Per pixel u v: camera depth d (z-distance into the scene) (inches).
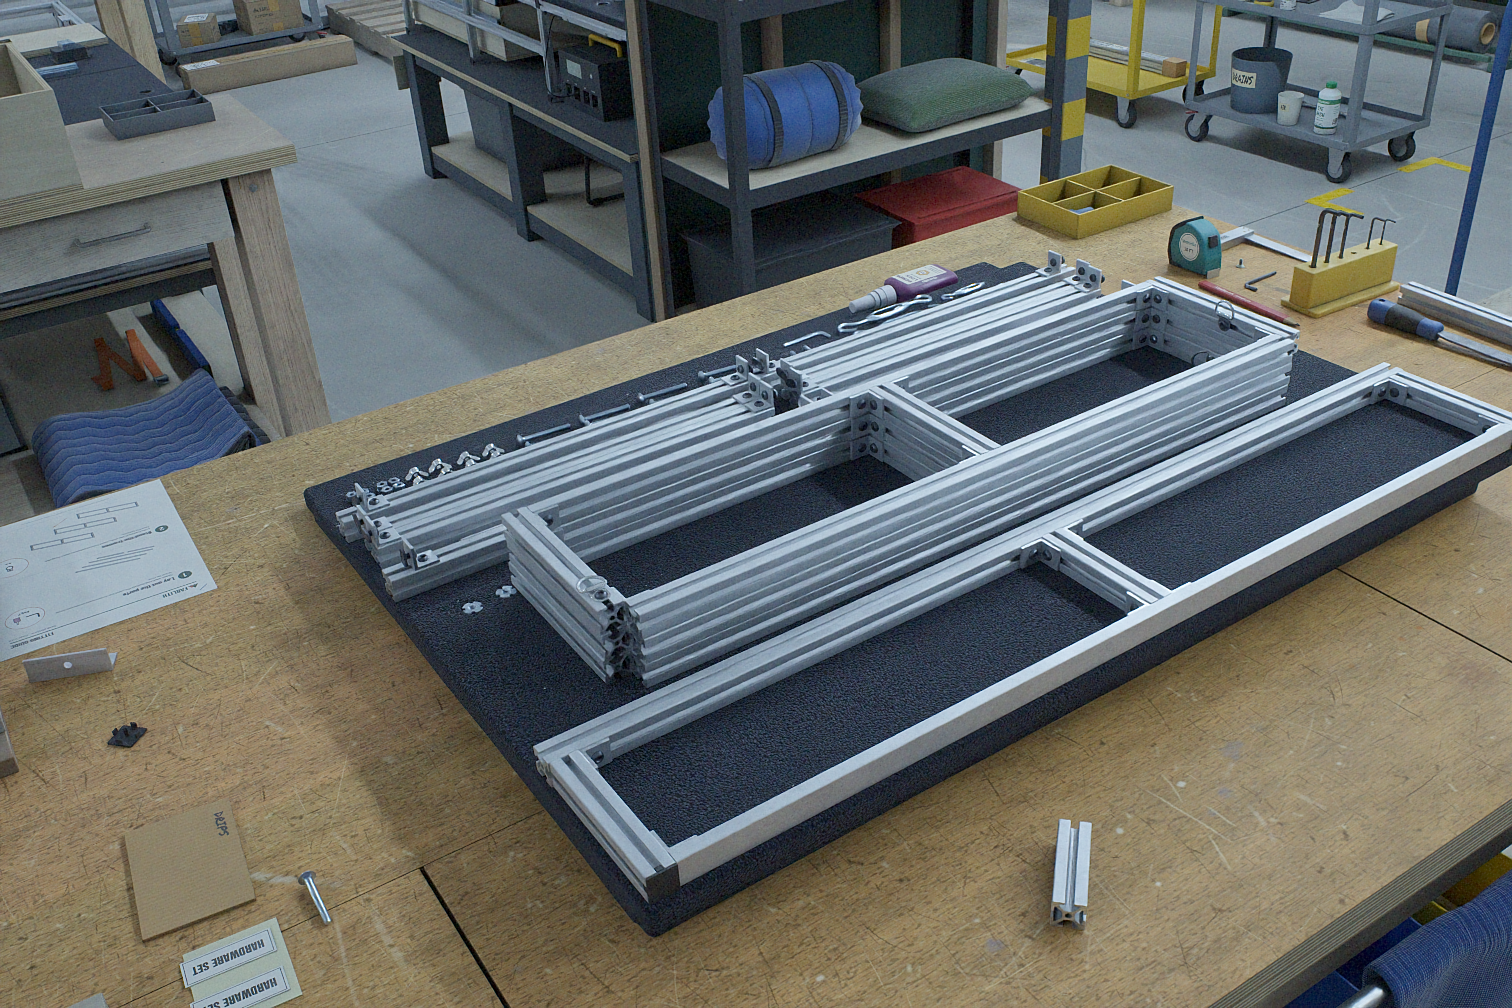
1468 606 52.90
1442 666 50.05
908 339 68.63
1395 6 189.52
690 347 75.79
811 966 40.39
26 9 178.54
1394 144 196.24
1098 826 44.41
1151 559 51.69
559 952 41.33
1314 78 232.91
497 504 57.44
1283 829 43.87
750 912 42.22
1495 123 208.59
